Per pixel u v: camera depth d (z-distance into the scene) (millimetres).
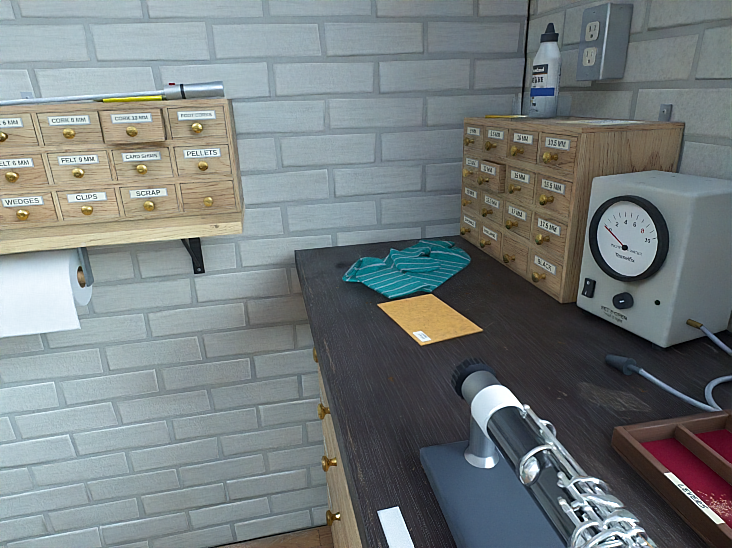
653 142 709
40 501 1232
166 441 1250
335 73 1038
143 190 877
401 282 861
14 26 897
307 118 1056
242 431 1289
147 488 1286
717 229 579
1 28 894
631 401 528
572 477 290
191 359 1190
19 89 931
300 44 1006
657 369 586
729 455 440
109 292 1093
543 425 335
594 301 706
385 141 1109
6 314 866
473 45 1078
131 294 1105
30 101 835
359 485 427
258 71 1005
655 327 619
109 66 951
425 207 1183
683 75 709
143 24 938
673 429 461
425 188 1167
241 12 965
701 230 568
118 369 1161
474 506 378
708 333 591
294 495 1394
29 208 850
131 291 1103
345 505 849
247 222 1104
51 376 1132
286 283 1174
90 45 933
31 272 861
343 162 1105
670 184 604
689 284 591
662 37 739
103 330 1120
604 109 877
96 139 835
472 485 398
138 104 831
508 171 896
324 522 1449
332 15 1002
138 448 1243
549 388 556
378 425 504
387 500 410
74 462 1218
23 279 857
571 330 687
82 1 905
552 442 315
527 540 348
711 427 469
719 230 581
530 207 833
